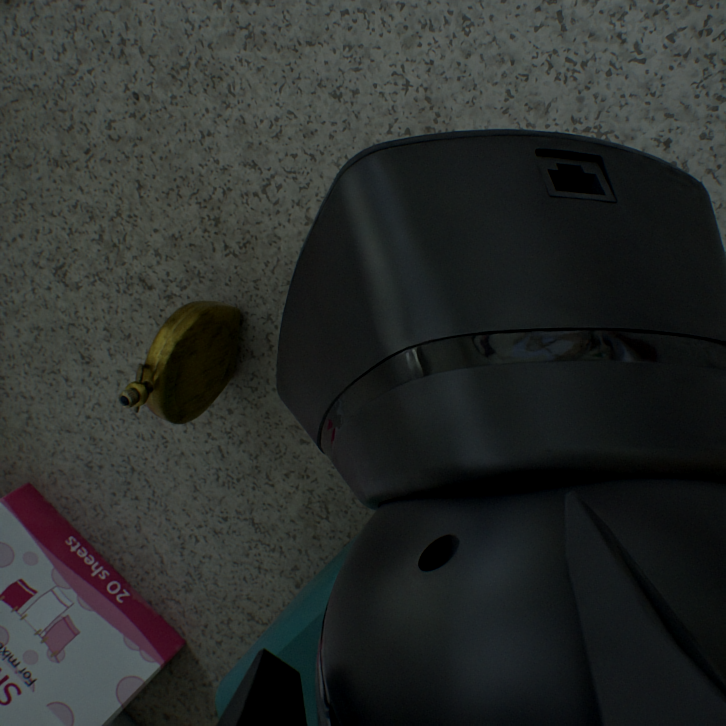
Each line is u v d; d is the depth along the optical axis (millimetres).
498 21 290
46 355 431
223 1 328
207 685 466
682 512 163
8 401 454
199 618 450
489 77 297
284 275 358
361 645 169
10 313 431
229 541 423
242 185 352
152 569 452
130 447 429
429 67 305
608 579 132
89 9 353
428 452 175
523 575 156
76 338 419
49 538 454
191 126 352
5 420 460
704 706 105
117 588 457
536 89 292
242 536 418
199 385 360
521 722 147
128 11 346
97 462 442
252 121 340
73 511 462
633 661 117
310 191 340
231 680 341
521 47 290
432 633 158
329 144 330
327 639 183
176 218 371
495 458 167
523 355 177
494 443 169
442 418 175
